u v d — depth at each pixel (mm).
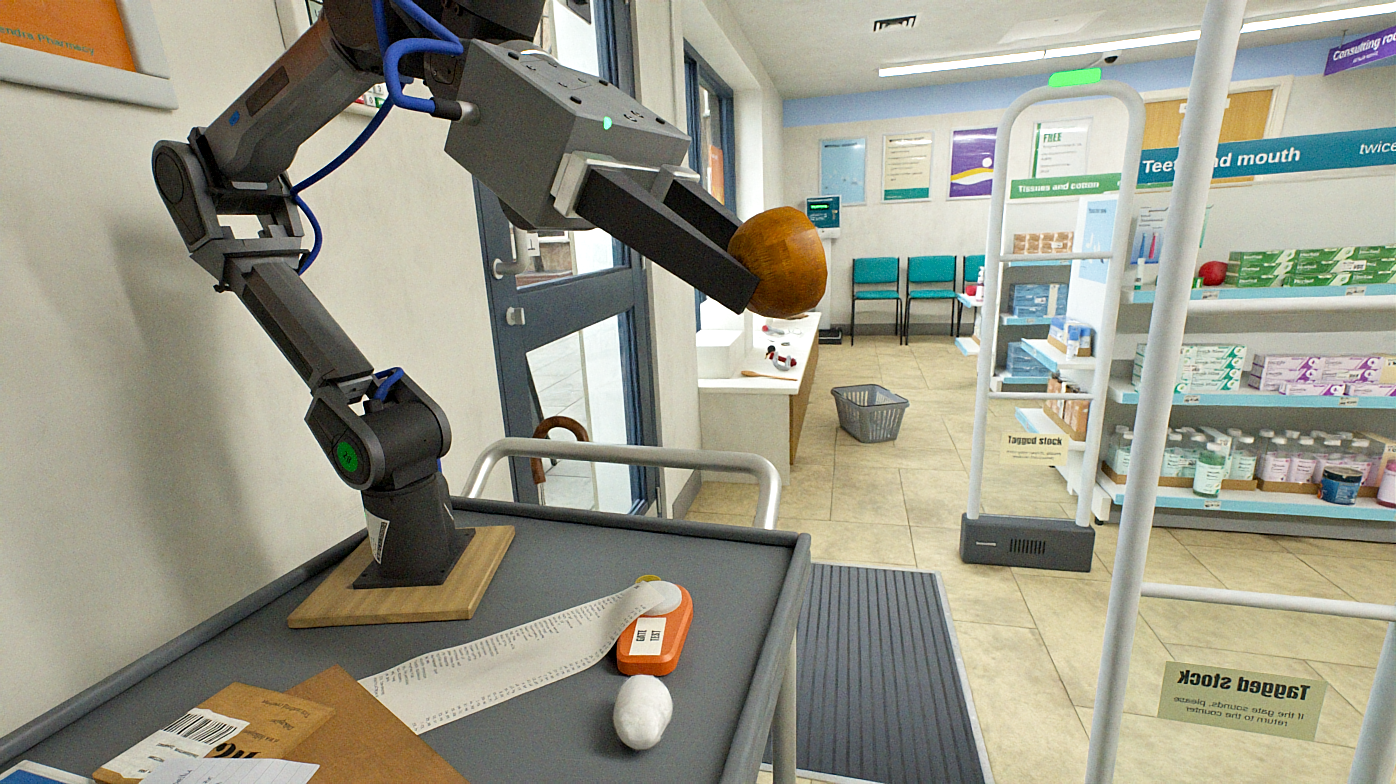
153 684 466
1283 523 2265
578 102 322
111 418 592
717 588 548
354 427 509
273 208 597
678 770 366
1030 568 2151
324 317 573
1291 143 2214
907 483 2886
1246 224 2291
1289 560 2136
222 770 373
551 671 454
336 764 378
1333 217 2229
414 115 985
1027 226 4063
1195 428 2507
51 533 552
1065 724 1499
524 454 775
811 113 6094
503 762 378
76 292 565
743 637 481
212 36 678
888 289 6355
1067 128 5610
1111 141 5560
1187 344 2283
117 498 598
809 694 1626
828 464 3158
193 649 503
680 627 472
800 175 6272
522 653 475
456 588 547
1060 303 3984
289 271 584
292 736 396
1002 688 1619
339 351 558
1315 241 2258
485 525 690
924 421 3735
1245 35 4760
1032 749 1434
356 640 501
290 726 405
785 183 6327
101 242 582
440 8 403
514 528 662
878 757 1425
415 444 544
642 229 314
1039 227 4048
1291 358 2192
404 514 544
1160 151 2306
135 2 598
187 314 655
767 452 2914
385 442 520
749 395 2862
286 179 587
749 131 4786
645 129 352
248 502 725
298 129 511
